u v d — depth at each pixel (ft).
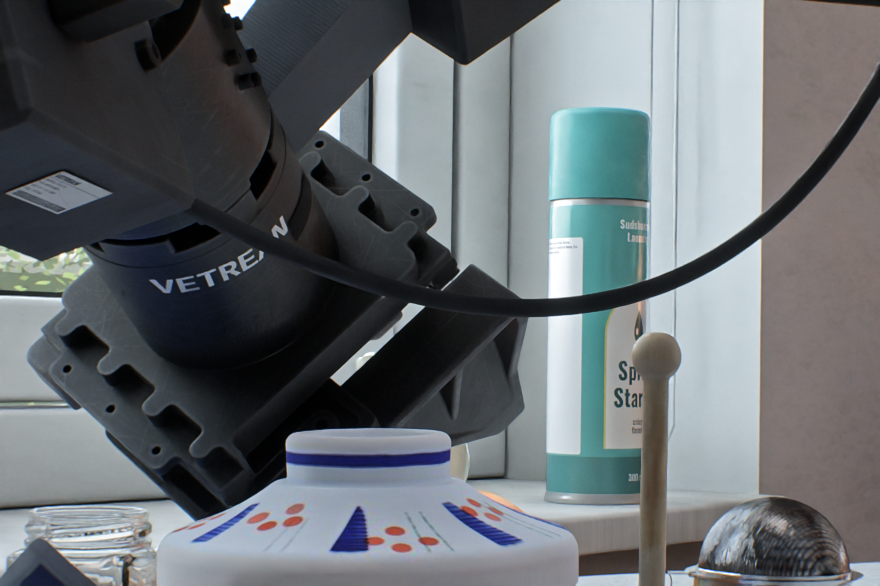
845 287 4.241
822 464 4.159
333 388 1.649
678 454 4.085
